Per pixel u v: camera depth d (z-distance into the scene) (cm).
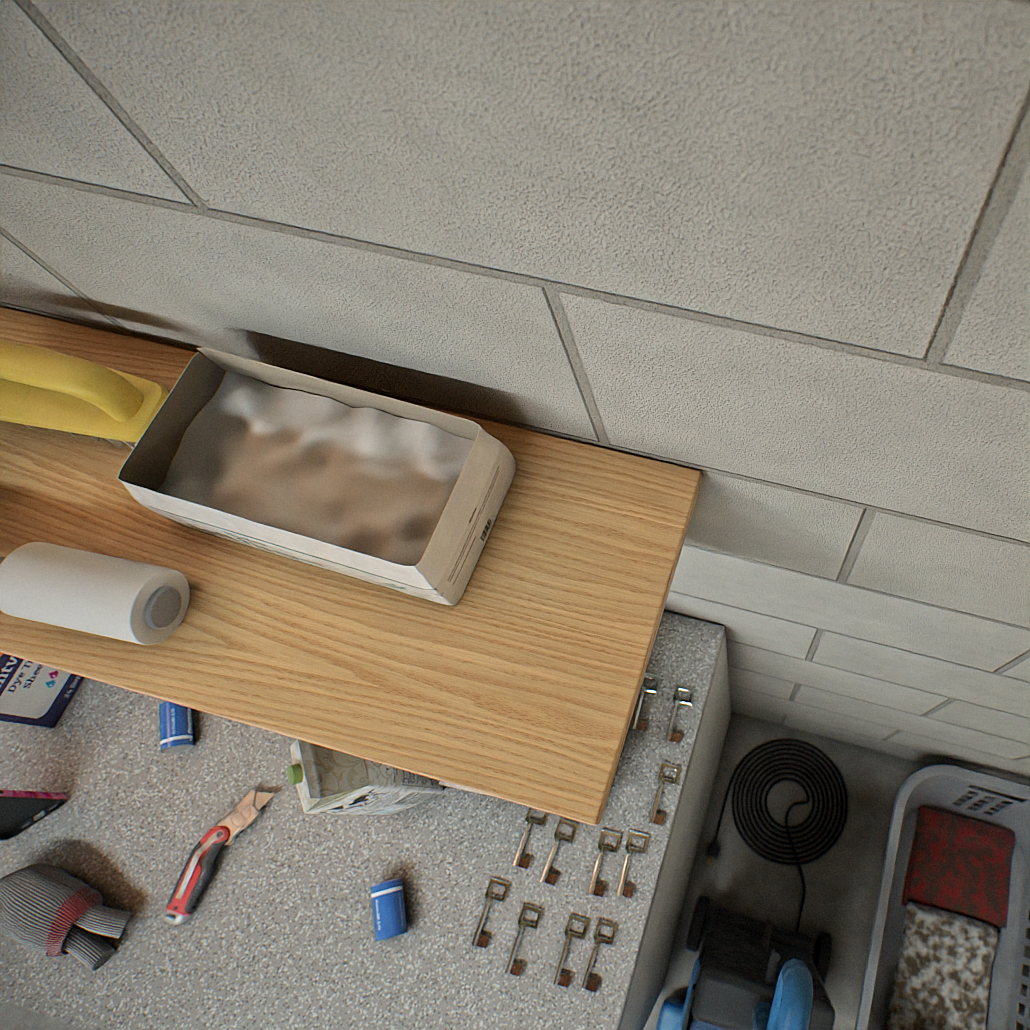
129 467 55.8
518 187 37.4
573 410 58.5
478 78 32.0
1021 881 177.8
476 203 39.3
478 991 93.5
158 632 56.4
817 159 31.3
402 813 100.9
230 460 59.8
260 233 47.2
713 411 52.9
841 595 83.0
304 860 99.1
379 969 94.5
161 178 44.6
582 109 32.0
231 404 61.2
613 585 58.8
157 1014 93.3
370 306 52.0
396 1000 93.3
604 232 38.8
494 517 60.5
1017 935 173.7
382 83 33.6
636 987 104.6
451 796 101.5
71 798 102.3
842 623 92.9
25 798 95.7
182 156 42.2
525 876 98.0
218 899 97.7
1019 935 173.1
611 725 55.1
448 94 33.2
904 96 27.7
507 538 60.3
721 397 50.9
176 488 58.4
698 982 119.2
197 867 97.1
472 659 57.0
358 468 58.4
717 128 31.1
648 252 39.3
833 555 72.5
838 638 99.9
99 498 62.2
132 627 54.0
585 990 93.3
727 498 66.5
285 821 100.8
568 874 97.9
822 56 27.1
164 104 38.6
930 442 49.2
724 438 56.2
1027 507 53.8
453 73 32.1
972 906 175.7
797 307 40.3
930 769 161.9
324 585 59.3
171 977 94.7
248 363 58.7
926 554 66.3
